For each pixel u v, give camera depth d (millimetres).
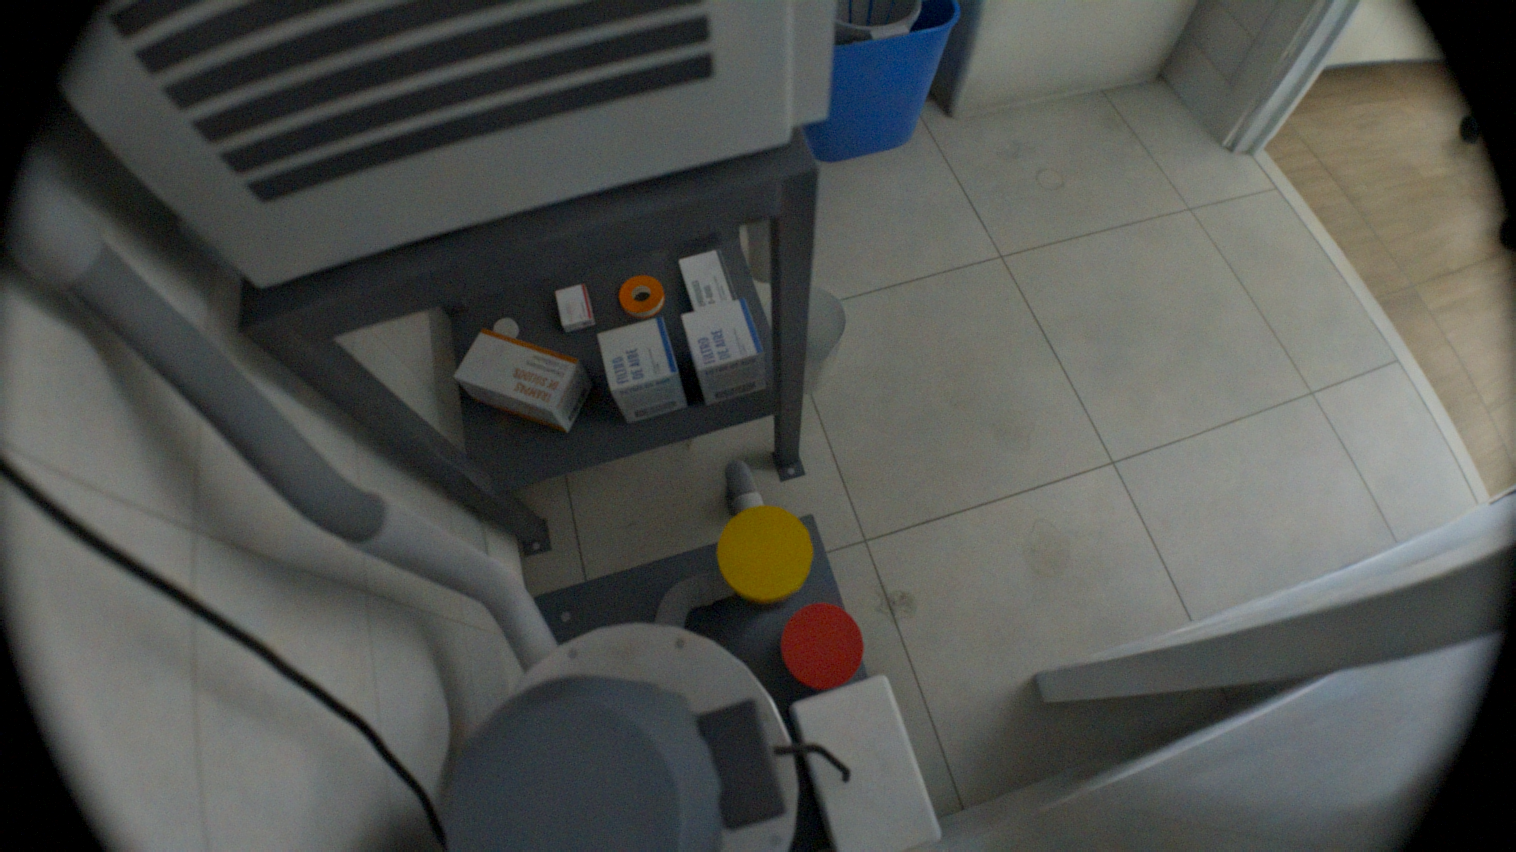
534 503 1006
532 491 1014
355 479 595
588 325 891
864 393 1060
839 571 949
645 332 779
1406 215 1181
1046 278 1136
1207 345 1074
